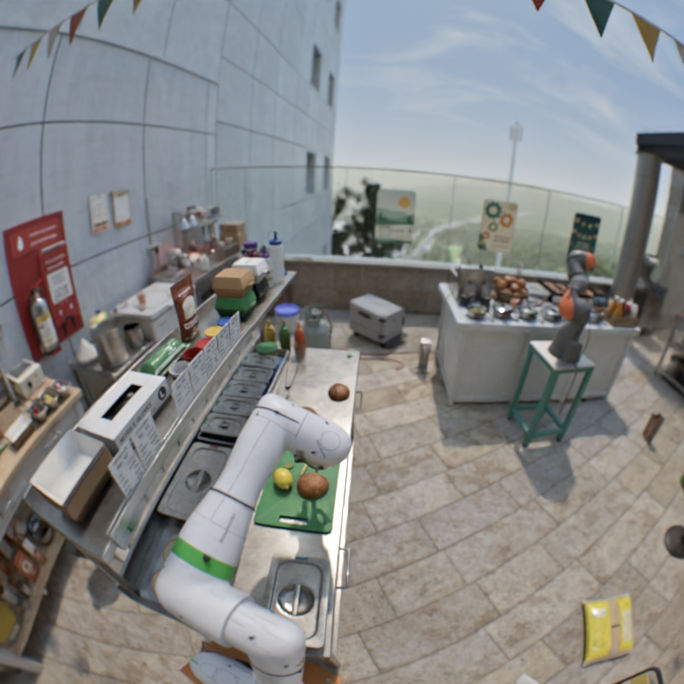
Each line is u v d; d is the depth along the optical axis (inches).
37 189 48.28
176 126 111.64
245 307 42.71
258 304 48.16
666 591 35.85
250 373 54.81
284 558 26.29
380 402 108.69
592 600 42.03
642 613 33.27
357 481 77.23
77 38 38.71
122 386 22.82
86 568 32.61
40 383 45.65
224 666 13.81
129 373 24.68
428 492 75.19
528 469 82.05
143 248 105.20
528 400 109.83
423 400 111.12
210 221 138.95
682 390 108.64
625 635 28.12
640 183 137.73
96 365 69.02
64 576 25.79
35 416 35.59
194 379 25.34
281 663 10.64
